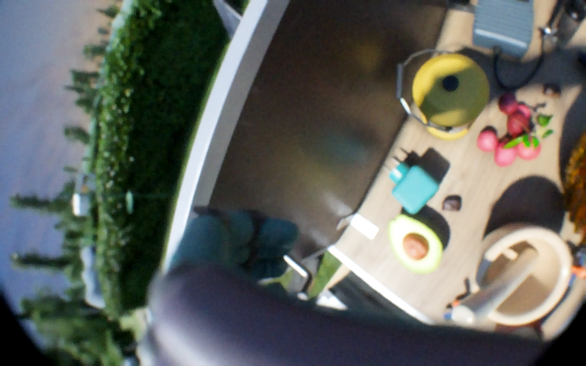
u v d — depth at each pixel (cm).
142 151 217.0
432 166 31.3
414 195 27.3
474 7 27.5
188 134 251.8
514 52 21.8
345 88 17.7
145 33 161.7
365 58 17.9
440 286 26.7
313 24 12.2
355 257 37.2
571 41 16.0
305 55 13.0
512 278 14.2
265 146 14.1
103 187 191.7
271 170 15.6
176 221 12.6
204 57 227.6
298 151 16.9
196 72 220.9
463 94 17.7
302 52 12.7
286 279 132.4
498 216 23.4
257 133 13.1
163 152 235.0
